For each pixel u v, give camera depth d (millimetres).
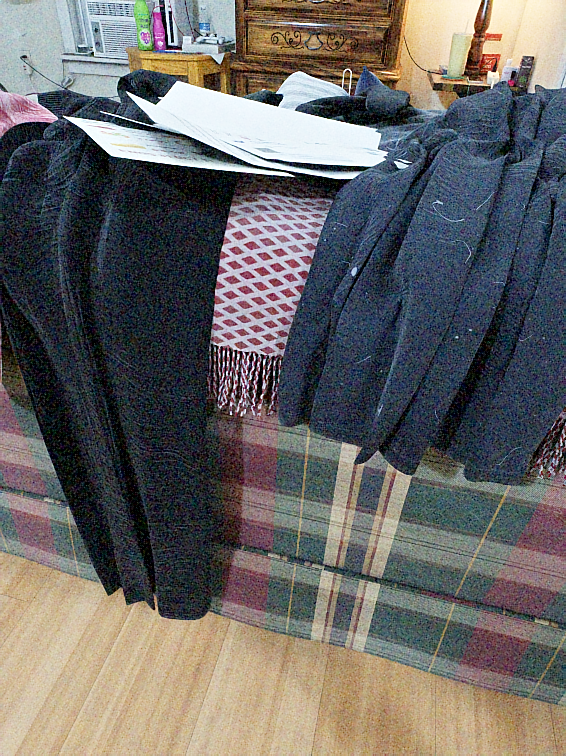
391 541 732
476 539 684
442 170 490
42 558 982
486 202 464
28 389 638
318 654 898
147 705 825
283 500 736
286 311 522
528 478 595
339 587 815
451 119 666
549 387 462
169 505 688
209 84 3124
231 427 669
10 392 741
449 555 719
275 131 701
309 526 759
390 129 731
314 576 817
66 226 509
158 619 937
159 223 510
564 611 731
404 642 841
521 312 449
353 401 500
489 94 701
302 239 513
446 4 2724
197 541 735
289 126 715
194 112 708
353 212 497
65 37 3288
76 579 993
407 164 595
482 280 440
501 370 469
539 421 481
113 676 858
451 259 437
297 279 509
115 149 422
